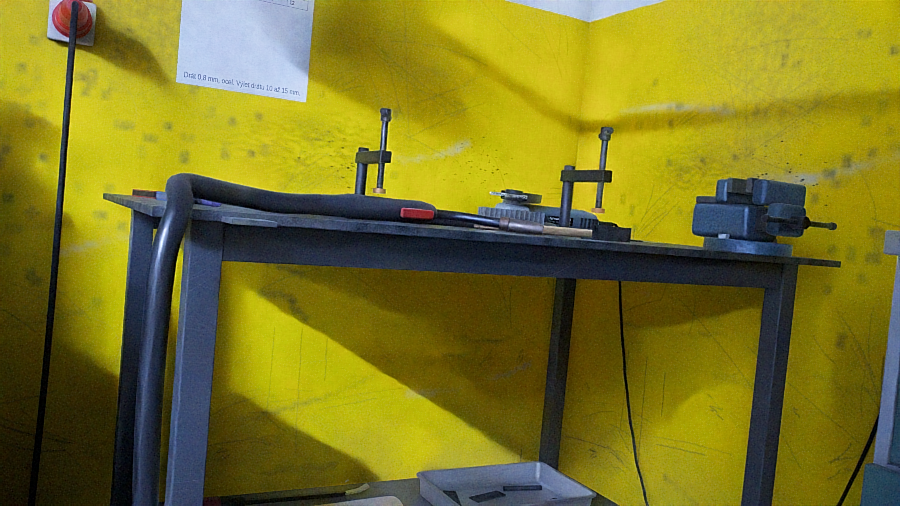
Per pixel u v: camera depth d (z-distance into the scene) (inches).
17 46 60.95
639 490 75.87
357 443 77.89
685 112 73.42
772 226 50.09
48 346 56.41
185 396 36.04
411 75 77.35
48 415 64.20
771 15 65.27
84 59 63.28
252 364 72.07
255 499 63.32
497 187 83.28
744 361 65.61
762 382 56.45
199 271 35.87
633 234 78.84
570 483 71.21
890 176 55.25
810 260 53.63
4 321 62.10
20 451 63.43
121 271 65.97
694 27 73.04
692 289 71.30
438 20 78.27
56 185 63.07
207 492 71.06
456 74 79.77
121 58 64.59
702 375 69.62
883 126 55.94
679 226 73.22
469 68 80.43
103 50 63.89
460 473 71.51
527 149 84.72
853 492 56.30
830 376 58.47
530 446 88.29
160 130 66.52
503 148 83.23
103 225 65.00
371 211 41.63
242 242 36.90
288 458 74.53
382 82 75.93
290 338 73.62
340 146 74.41
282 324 73.13
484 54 81.15
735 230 52.38
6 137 61.11
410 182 78.29
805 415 60.15
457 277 81.84
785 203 51.06
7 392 62.62
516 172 84.28
